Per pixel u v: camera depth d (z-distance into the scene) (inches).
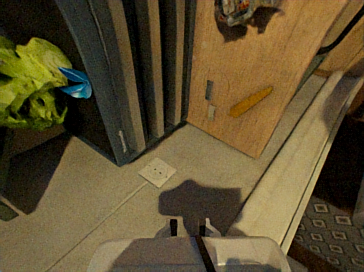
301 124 29.27
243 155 25.99
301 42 14.76
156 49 14.39
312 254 82.01
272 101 18.53
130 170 22.78
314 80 40.92
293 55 15.42
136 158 23.95
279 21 14.81
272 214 20.34
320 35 14.14
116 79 14.07
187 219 19.79
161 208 20.26
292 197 21.91
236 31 16.67
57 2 10.56
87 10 11.29
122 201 19.95
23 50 12.29
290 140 26.89
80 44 11.56
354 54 39.37
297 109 33.83
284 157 24.68
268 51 16.19
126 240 8.61
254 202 20.29
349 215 60.28
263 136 21.45
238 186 22.87
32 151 23.09
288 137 29.07
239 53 17.58
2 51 15.07
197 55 20.05
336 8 13.42
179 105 20.75
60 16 11.63
